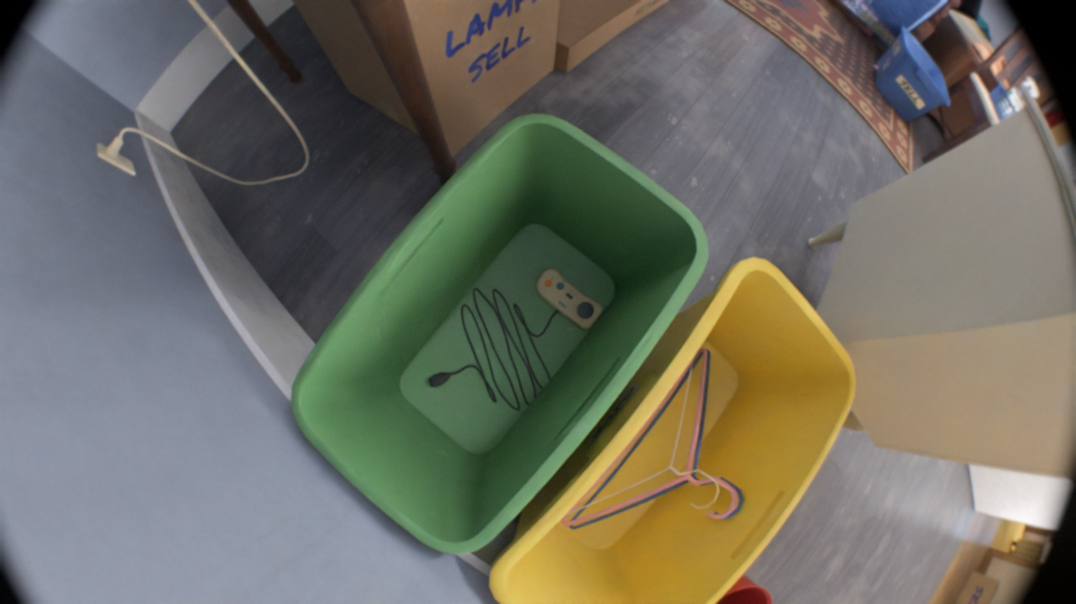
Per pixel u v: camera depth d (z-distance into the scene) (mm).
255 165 666
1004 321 93
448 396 595
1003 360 101
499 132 367
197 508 165
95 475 94
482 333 607
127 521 98
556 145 399
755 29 720
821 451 318
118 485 109
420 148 657
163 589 86
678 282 351
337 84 690
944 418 216
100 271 203
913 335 222
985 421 139
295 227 642
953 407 194
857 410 409
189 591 103
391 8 227
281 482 276
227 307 429
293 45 723
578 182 439
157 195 440
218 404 281
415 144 659
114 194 290
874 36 780
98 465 101
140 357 210
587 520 564
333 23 392
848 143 667
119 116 409
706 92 676
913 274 253
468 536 323
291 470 304
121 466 122
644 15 705
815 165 654
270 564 182
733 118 666
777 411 446
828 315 408
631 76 679
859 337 316
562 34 693
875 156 665
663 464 575
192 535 142
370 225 638
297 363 488
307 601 177
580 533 561
